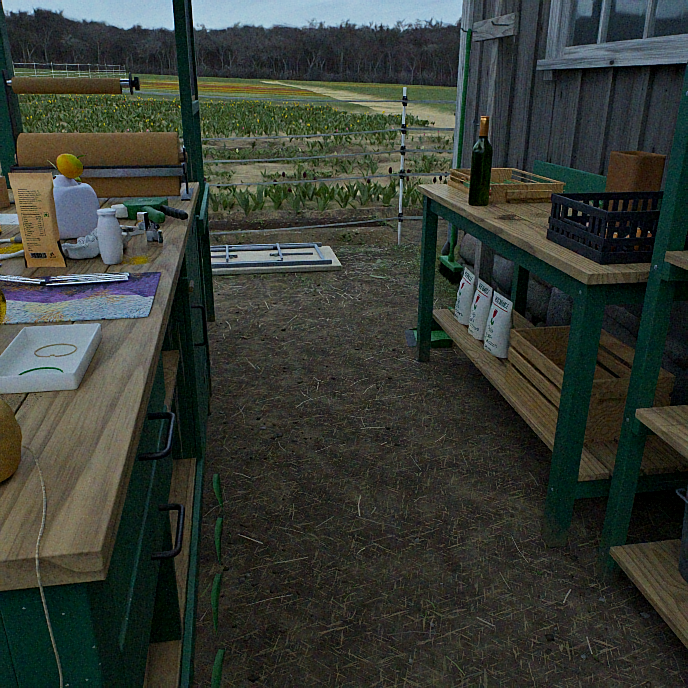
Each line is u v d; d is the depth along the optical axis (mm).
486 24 3186
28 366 812
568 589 1726
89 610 541
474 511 2040
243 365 3089
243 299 4038
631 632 1591
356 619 1624
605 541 1725
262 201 6853
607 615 1642
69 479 586
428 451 2373
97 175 1960
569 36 3030
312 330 3524
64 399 735
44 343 884
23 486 576
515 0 3061
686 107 1330
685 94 1330
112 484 579
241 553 1850
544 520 1898
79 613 540
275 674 1471
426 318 3070
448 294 4153
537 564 1815
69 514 539
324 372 3019
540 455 2352
